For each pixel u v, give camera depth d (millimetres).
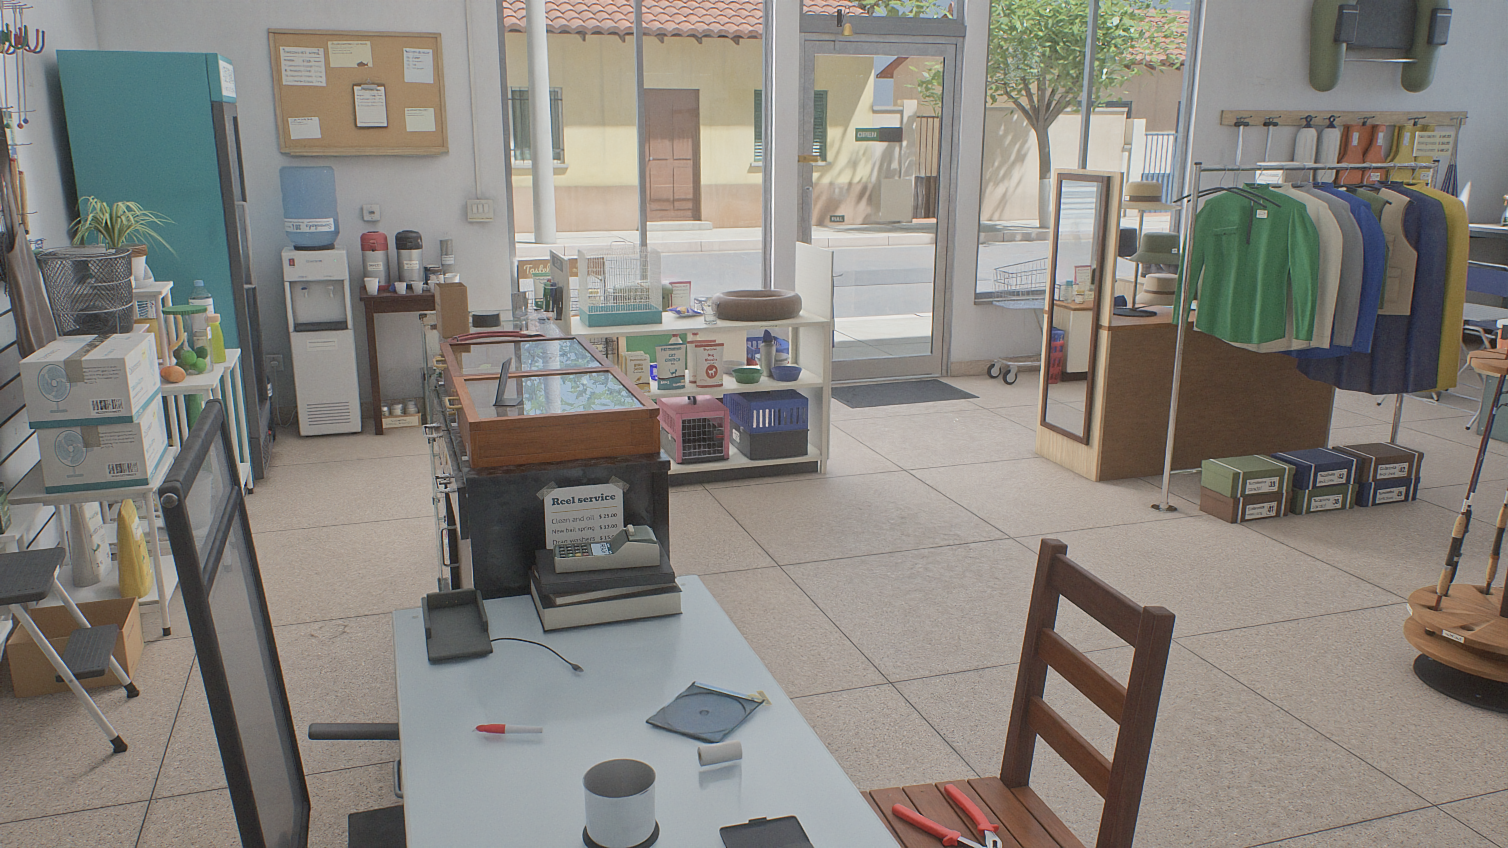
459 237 6491
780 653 3650
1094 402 5371
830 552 4516
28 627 2914
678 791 1540
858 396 7097
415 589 4148
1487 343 6264
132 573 3739
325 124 6125
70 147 4756
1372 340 5141
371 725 1996
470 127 6366
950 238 7477
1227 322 4944
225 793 2883
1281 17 7808
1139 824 2762
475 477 2114
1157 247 5263
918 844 1934
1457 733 3181
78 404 3517
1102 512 4991
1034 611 2037
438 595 2073
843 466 5656
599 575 2043
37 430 3507
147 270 4954
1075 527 4803
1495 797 2879
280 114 6039
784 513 4969
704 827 1462
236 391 5095
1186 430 5512
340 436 6182
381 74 6150
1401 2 7877
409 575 4277
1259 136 7987
